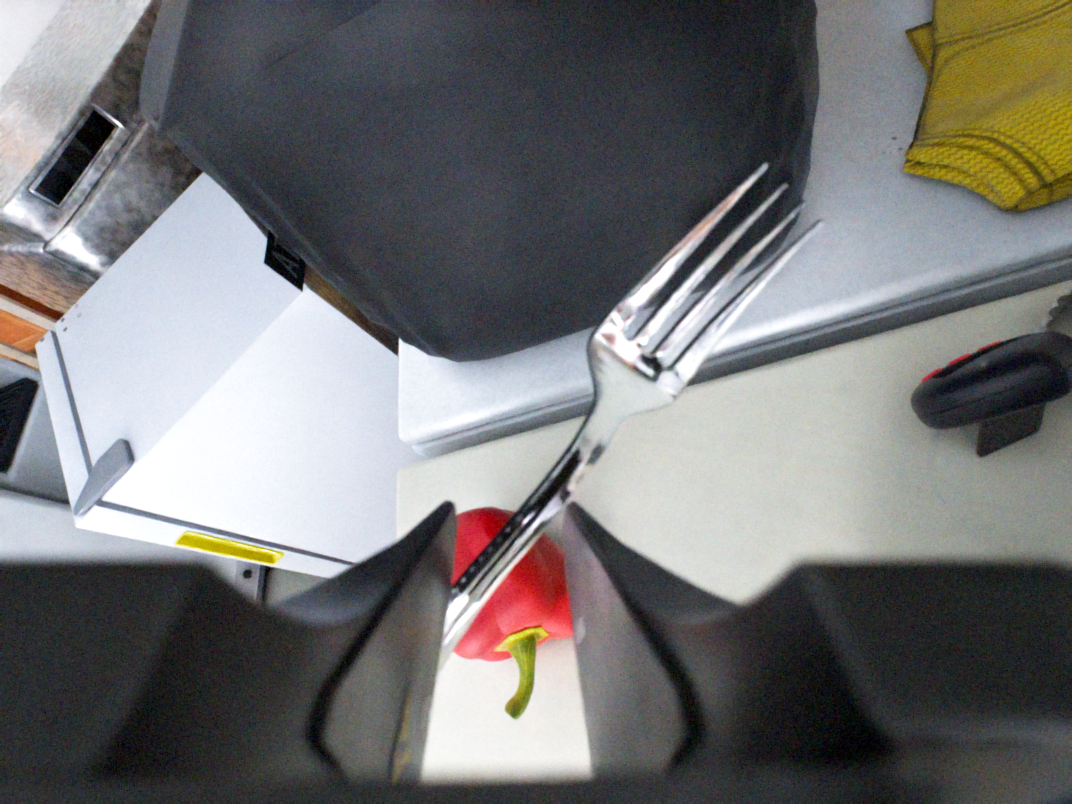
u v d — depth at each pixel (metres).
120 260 1.044
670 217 0.314
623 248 0.332
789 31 0.244
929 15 0.409
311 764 0.054
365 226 0.295
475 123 0.250
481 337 0.393
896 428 0.311
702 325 0.383
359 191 0.275
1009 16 0.365
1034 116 0.303
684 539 0.332
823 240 0.373
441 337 0.391
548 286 0.355
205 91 0.228
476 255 0.322
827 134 0.404
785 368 0.349
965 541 0.279
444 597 0.130
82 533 1.278
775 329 0.366
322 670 0.056
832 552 0.300
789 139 0.293
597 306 0.377
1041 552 0.266
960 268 0.333
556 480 0.133
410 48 0.220
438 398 0.449
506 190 0.285
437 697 0.354
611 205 0.301
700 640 0.054
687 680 0.058
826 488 0.313
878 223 0.362
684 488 0.344
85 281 1.265
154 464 0.796
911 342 0.326
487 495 0.397
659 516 0.344
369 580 0.086
